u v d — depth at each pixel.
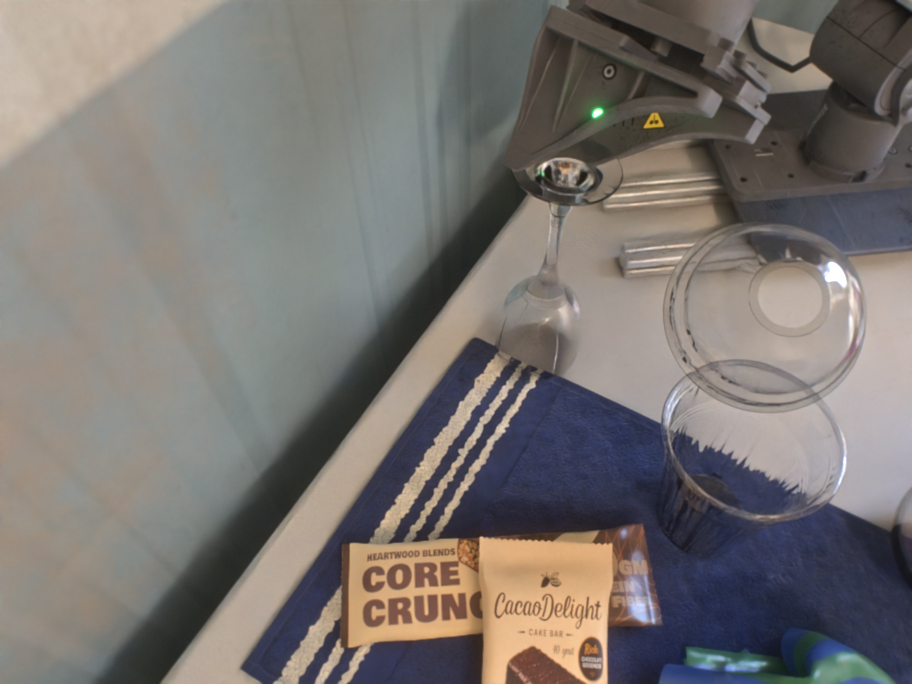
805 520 0.479
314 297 0.537
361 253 0.572
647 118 0.431
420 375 0.550
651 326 0.572
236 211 0.420
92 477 0.406
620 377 0.547
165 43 0.329
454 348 0.563
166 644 0.559
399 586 0.441
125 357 0.390
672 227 0.631
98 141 0.319
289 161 0.443
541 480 0.497
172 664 0.581
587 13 0.385
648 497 0.489
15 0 0.264
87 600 0.449
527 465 0.503
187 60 0.343
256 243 0.449
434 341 0.567
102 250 0.346
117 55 0.310
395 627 0.431
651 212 0.641
